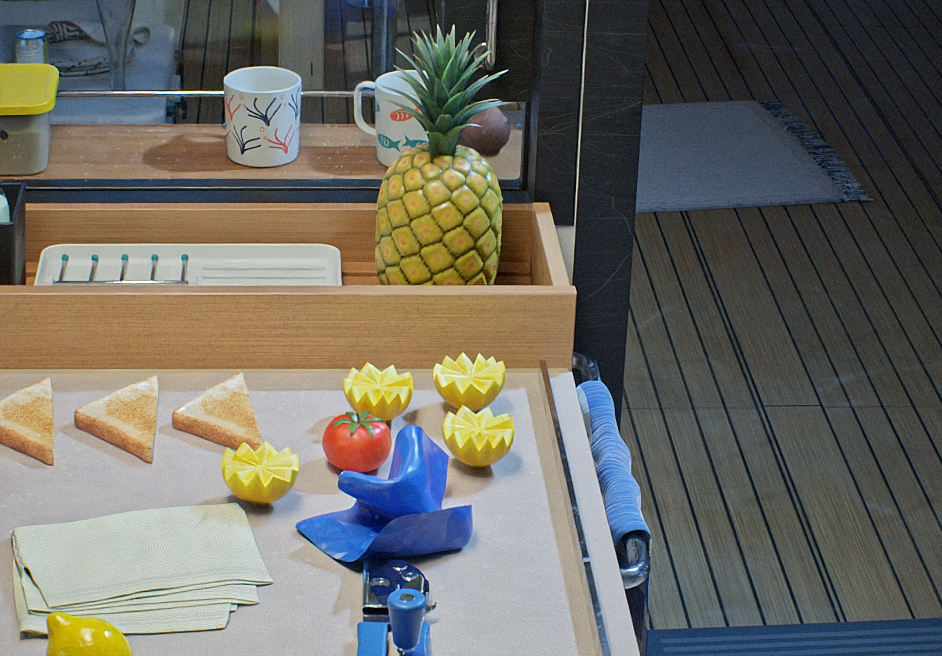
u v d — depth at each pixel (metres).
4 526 1.827
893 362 4.161
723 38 5.794
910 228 4.727
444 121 2.098
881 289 4.448
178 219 2.250
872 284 4.467
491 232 2.138
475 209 2.117
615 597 1.763
